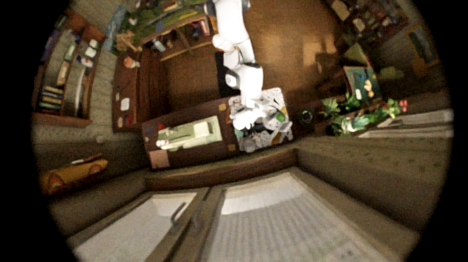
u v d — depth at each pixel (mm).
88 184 415
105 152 729
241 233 282
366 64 1125
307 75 1724
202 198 528
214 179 711
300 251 162
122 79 910
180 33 1173
